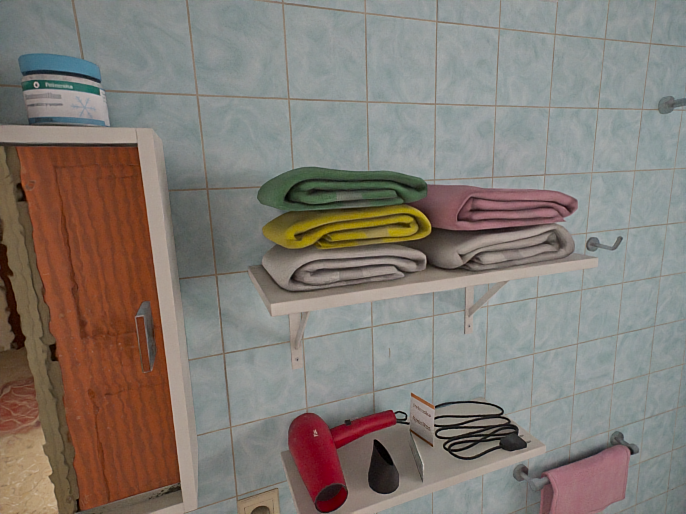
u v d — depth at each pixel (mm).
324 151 722
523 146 881
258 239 706
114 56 587
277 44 663
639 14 934
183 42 615
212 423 733
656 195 1063
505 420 867
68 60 479
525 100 862
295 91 686
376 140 754
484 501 1026
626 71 950
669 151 1051
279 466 798
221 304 702
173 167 638
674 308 1173
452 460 752
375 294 536
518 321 965
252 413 758
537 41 847
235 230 689
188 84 626
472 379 943
